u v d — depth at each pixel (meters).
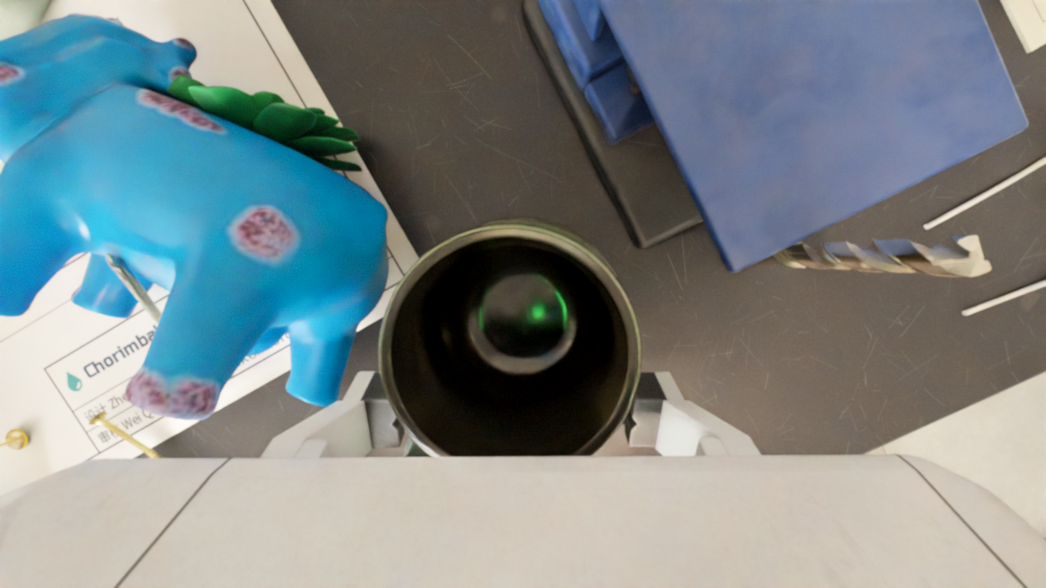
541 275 0.210
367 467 0.098
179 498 0.089
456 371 0.201
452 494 0.091
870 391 0.223
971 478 0.976
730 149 0.145
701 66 0.143
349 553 0.080
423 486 0.093
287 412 0.233
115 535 0.082
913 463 0.102
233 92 0.149
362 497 0.090
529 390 0.209
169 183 0.141
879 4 0.140
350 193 0.166
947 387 0.221
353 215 0.161
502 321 0.213
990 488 0.977
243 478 0.094
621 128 0.183
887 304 0.218
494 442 0.144
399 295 0.124
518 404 0.200
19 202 0.144
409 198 0.221
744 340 0.222
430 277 0.133
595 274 0.122
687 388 0.225
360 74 0.216
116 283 0.196
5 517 0.083
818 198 0.146
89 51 0.169
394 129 0.218
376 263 0.172
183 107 0.152
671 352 0.224
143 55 0.180
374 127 0.218
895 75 0.142
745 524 0.086
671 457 0.103
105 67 0.170
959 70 0.141
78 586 0.074
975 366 0.220
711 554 0.081
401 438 0.142
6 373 0.236
